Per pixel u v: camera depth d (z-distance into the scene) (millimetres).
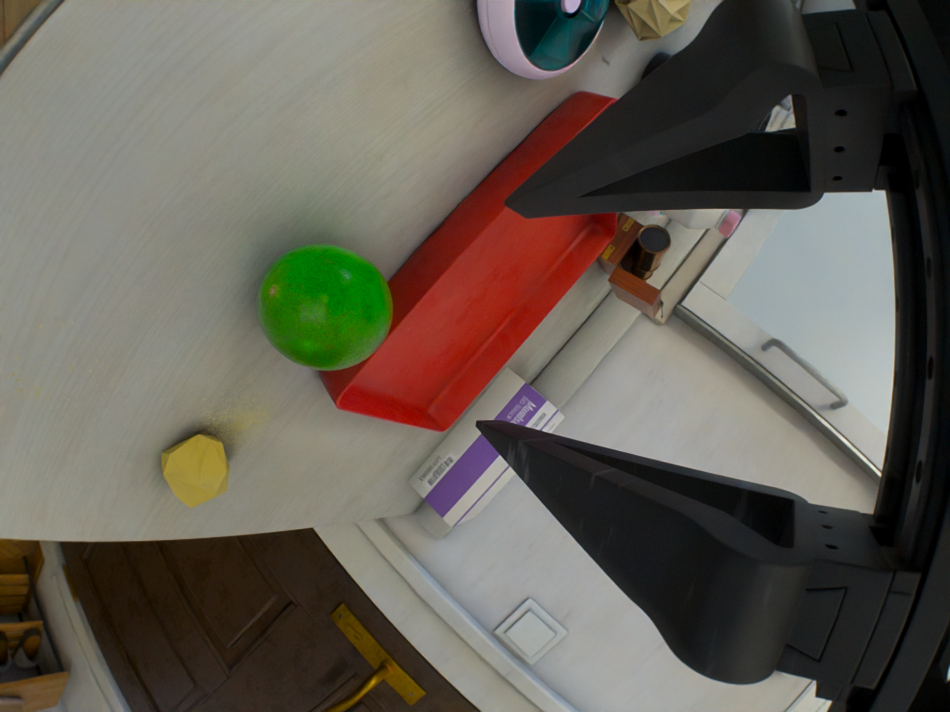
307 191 153
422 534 614
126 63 70
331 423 279
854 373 511
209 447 178
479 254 282
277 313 138
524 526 585
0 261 69
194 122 100
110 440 139
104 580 742
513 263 328
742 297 591
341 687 560
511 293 363
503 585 565
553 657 515
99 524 153
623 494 65
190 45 82
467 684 511
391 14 122
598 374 628
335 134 144
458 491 469
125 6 59
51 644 664
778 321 566
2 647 531
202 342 156
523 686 487
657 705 455
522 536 582
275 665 591
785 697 404
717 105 55
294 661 587
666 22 181
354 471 358
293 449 262
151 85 81
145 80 78
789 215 609
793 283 576
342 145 150
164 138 95
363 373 268
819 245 581
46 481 115
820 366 530
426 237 231
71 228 86
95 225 92
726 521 54
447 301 291
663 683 465
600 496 68
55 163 70
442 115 177
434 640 543
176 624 656
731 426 557
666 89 64
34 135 60
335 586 616
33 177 67
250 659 603
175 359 149
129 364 131
